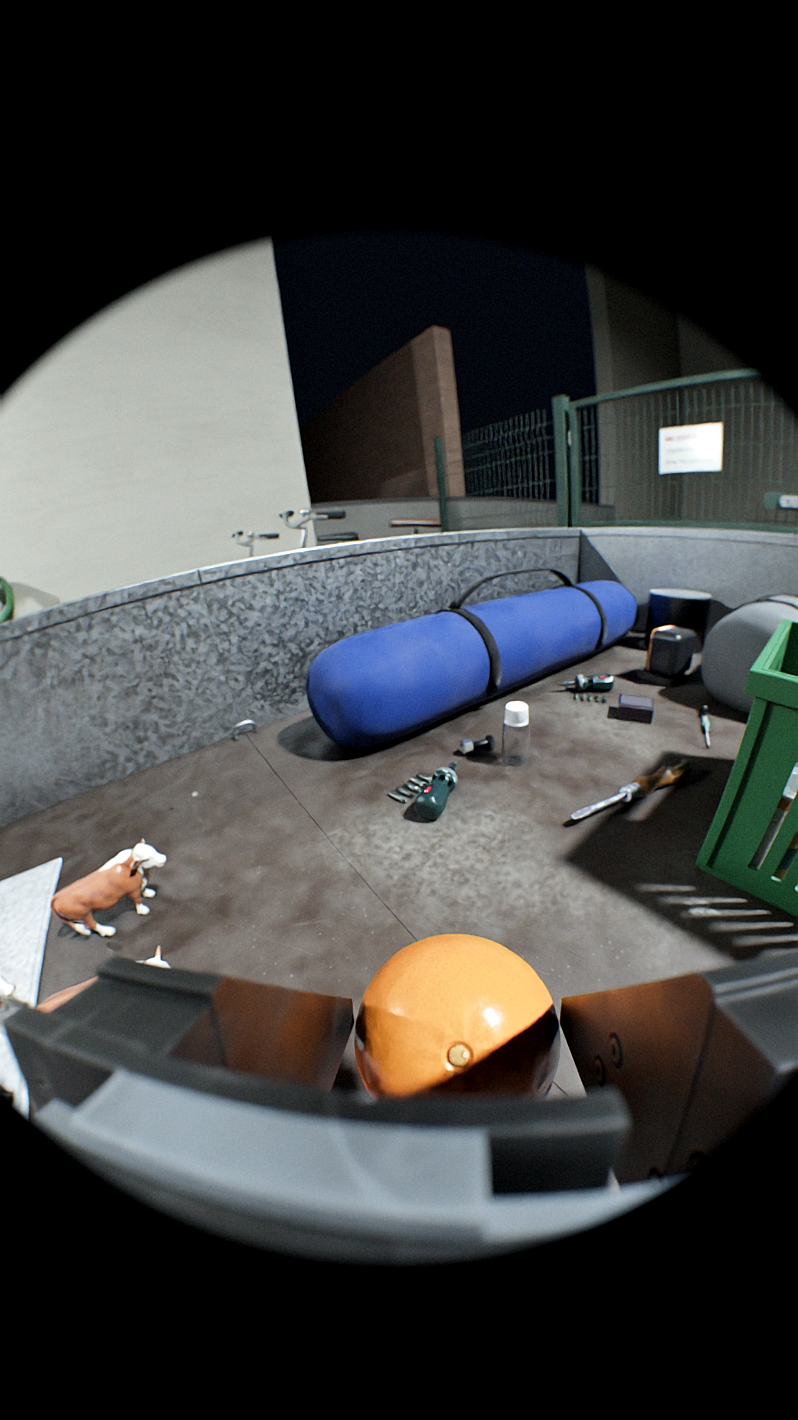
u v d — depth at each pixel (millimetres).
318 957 327
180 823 531
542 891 362
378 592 868
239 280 1738
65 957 329
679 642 697
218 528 2394
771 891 284
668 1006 52
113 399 1715
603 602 890
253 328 1944
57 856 481
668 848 379
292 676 822
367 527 3007
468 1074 91
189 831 512
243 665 753
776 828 277
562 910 338
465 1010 101
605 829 422
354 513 2901
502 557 1044
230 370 2003
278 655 788
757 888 296
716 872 330
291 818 517
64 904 318
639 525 2005
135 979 53
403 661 598
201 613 672
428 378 2940
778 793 262
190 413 1998
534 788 511
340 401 4070
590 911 331
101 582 2101
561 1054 228
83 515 1896
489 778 545
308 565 755
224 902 394
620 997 71
